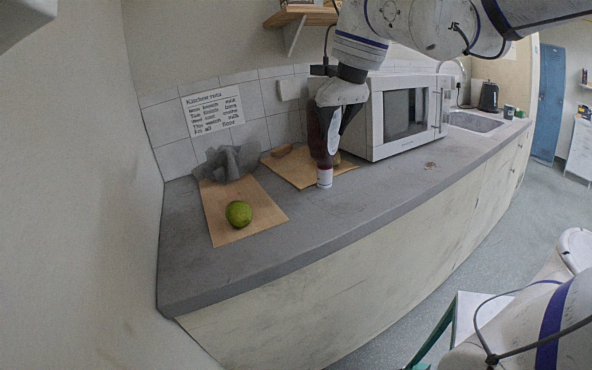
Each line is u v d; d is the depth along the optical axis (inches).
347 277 21.70
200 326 15.93
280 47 31.56
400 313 36.07
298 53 33.10
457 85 50.97
